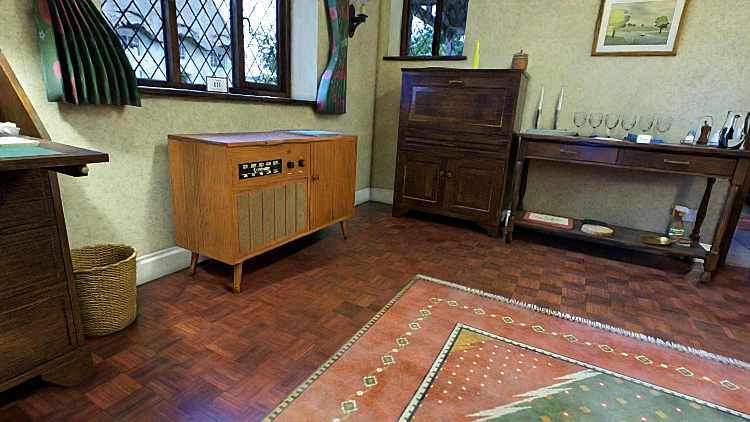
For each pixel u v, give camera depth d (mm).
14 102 1016
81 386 1149
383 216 3200
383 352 1395
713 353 1532
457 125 2781
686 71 2421
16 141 854
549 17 2716
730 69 2322
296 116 2582
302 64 2737
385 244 2534
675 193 2578
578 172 2832
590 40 2629
